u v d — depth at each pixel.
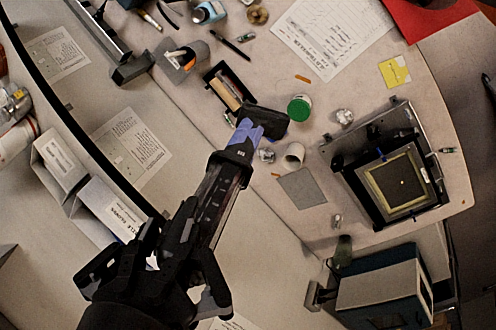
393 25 0.526
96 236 0.539
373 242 0.991
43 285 0.412
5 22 0.308
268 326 0.818
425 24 0.466
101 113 0.699
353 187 0.785
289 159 0.861
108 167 0.433
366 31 0.568
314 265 1.140
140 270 0.187
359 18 0.554
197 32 0.730
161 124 0.852
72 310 0.438
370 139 0.698
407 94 0.621
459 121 1.319
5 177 0.425
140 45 0.817
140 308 0.152
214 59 0.770
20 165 0.467
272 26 0.648
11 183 0.434
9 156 0.377
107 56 0.779
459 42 1.042
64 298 0.438
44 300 0.397
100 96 0.714
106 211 0.432
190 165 0.876
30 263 0.409
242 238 0.909
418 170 0.671
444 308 1.192
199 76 0.823
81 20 0.673
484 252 1.775
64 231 0.507
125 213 0.457
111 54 0.725
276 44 0.680
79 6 0.635
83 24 0.682
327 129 0.782
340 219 0.979
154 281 0.166
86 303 0.473
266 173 0.971
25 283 0.378
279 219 1.092
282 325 0.862
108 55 0.783
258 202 1.042
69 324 0.415
